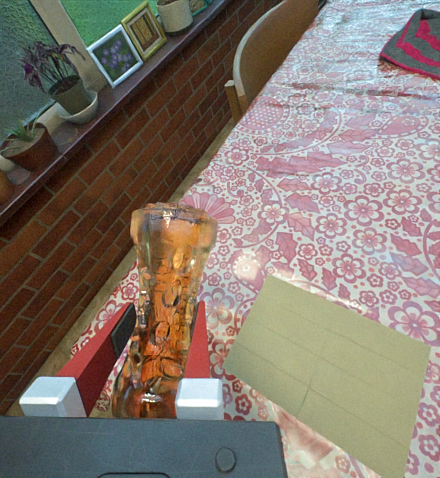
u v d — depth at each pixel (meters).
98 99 1.020
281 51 0.719
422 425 0.219
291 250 0.332
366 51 0.520
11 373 1.026
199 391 0.096
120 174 1.141
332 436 0.229
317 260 0.317
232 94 0.570
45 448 0.080
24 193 0.808
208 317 0.312
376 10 0.594
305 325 0.281
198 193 0.415
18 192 0.809
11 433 0.084
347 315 0.277
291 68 0.546
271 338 0.283
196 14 1.238
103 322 0.339
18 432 0.085
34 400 0.097
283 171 0.406
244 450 0.077
